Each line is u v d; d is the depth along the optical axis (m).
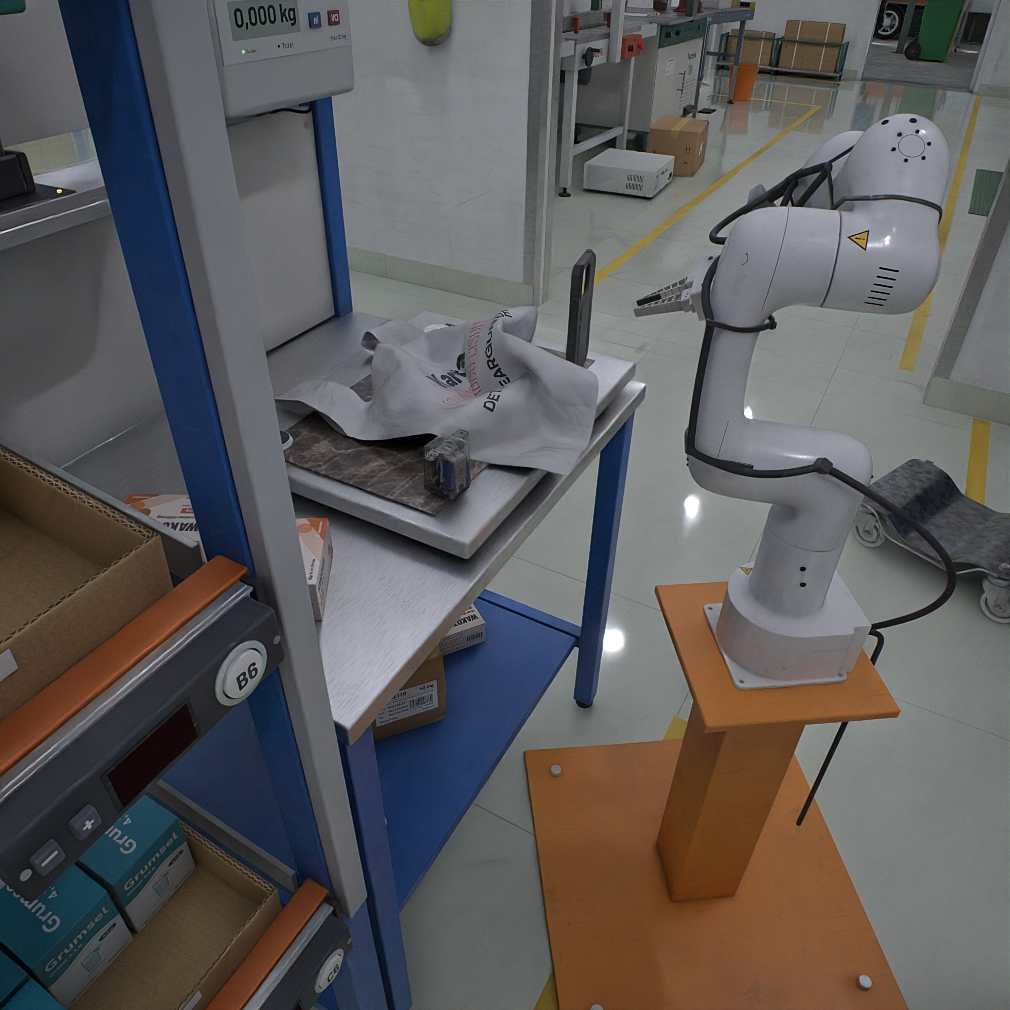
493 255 2.942
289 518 0.441
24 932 0.554
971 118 6.484
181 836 0.649
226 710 0.415
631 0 6.093
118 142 0.319
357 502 0.801
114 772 0.353
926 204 0.600
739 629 0.840
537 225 2.789
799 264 0.621
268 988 0.611
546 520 1.936
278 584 0.450
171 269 0.344
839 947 1.109
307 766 0.561
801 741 1.414
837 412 2.384
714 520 1.942
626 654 1.583
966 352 2.297
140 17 0.281
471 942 1.127
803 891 1.176
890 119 0.621
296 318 1.177
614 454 1.125
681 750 1.087
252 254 1.059
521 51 2.485
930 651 1.593
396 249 3.152
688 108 5.488
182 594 0.428
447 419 0.824
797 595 0.798
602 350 2.710
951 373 2.350
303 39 0.903
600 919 1.143
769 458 0.723
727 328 0.662
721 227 0.814
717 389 0.694
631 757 1.371
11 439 0.834
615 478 1.147
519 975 1.091
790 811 1.286
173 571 0.475
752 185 4.514
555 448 0.871
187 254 0.337
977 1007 1.051
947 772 1.360
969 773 1.358
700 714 0.820
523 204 2.769
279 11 0.859
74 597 0.371
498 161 2.729
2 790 0.331
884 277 0.610
